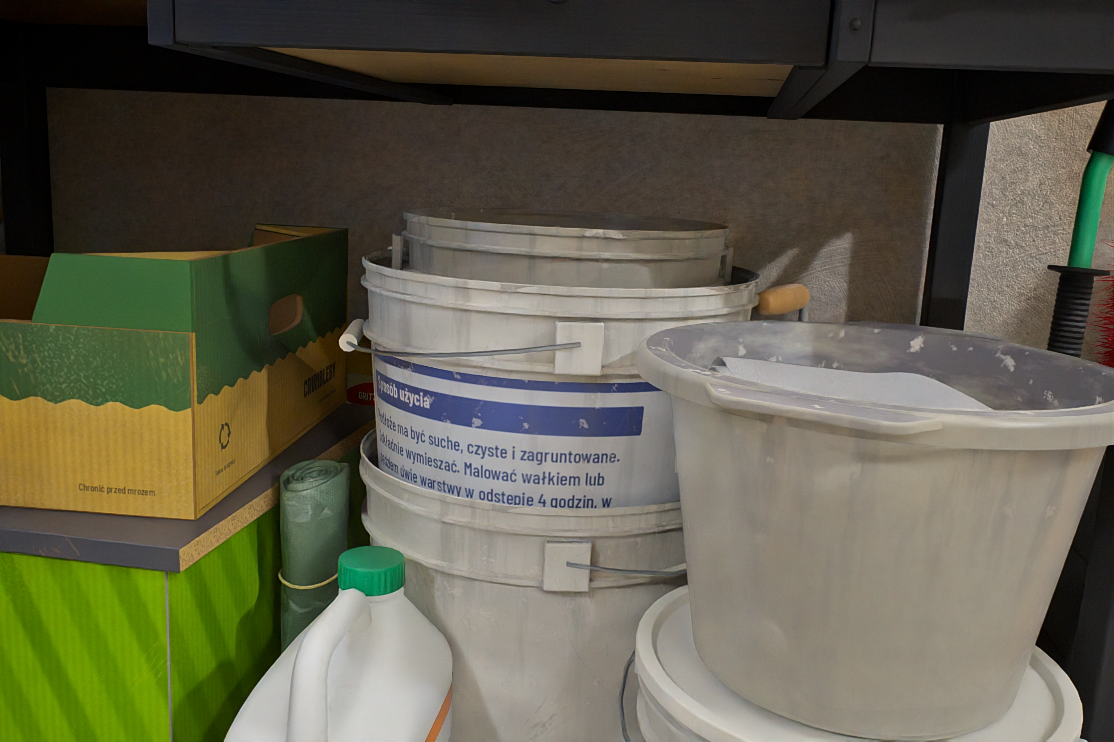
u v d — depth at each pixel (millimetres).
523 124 1407
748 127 1359
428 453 779
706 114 1304
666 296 728
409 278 750
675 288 731
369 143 1448
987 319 1355
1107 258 1316
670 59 655
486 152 1423
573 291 709
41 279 1117
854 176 1348
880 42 600
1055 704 632
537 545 751
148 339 718
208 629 769
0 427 740
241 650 826
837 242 1368
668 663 660
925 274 1313
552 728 794
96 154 1520
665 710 628
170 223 1522
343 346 832
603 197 1408
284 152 1471
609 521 752
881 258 1362
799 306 1231
